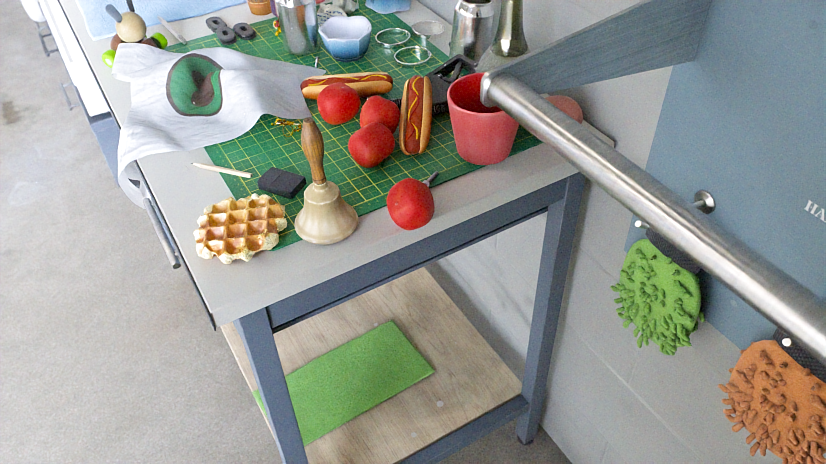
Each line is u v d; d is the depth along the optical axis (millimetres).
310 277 826
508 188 924
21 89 2805
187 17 1317
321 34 1140
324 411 1439
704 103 807
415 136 958
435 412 1440
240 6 1353
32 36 3146
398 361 1528
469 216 916
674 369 1080
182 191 935
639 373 1170
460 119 897
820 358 426
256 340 874
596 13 937
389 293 1689
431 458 1368
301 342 1586
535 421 1518
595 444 1408
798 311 432
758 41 715
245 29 1262
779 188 760
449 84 1049
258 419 1649
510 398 1463
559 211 1074
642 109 927
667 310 932
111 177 2360
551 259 1151
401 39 1226
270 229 837
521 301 1459
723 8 737
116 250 2093
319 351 1565
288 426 1028
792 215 759
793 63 690
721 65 767
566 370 1397
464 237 979
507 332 1582
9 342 1844
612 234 1089
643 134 943
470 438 1403
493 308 1600
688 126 842
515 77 645
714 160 826
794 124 715
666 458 1195
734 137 788
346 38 1123
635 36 717
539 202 1023
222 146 1002
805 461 824
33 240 2137
